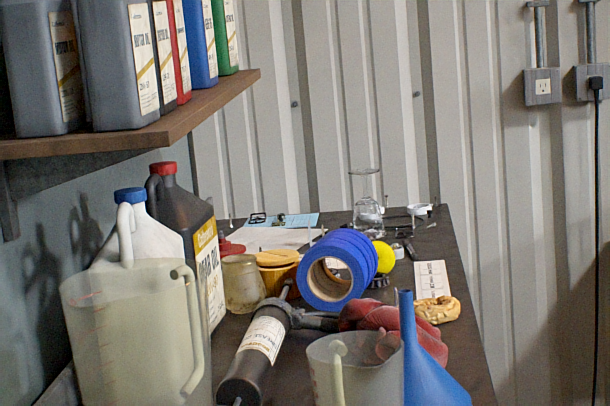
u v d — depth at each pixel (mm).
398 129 2579
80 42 1396
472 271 2643
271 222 2544
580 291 2625
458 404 1317
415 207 2530
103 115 1285
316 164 2617
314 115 2591
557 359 2691
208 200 2592
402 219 2454
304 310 1706
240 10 2556
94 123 1292
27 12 1265
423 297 1839
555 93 2474
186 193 1710
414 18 2539
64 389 1440
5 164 1380
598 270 2542
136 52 1283
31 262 1493
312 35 2549
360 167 2608
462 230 2619
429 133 2588
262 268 1909
